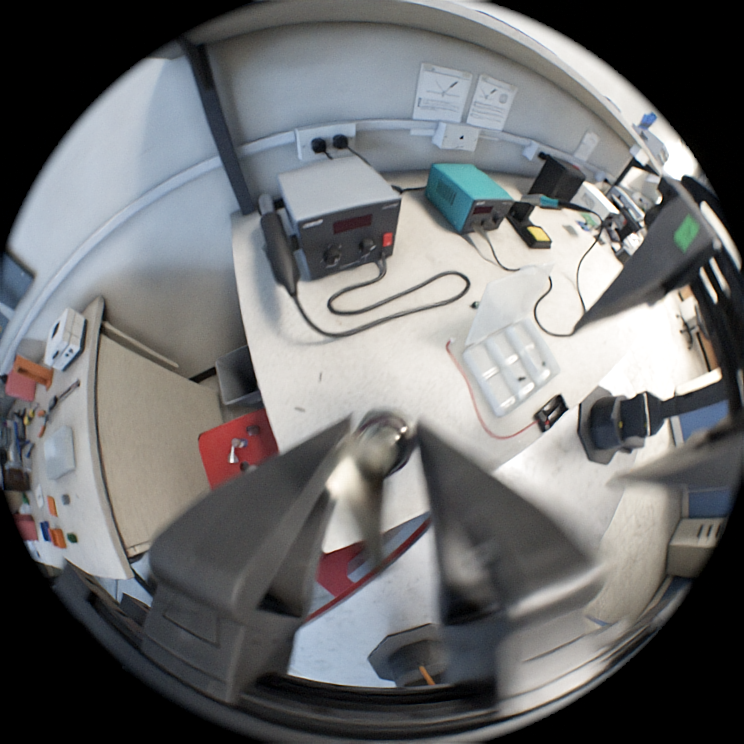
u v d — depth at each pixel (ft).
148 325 1.849
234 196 1.294
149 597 1.566
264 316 1.125
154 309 1.743
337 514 0.868
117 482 0.981
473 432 0.997
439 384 1.059
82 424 0.840
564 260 1.434
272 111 0.827
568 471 1.277
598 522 1.133
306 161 1.295
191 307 2.035
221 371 2.572
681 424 3.066
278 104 0.795
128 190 0.724
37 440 0.674
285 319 1.123
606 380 1.519
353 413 1.002
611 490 1.214
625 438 1.090
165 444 1.747
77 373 0.940
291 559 0.171
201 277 1.796
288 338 1.093
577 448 1.330
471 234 1.399
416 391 1.044
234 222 1.361
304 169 0.958
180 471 1.803
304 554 0.175
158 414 1.802
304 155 1.143
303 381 1.033
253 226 1.342
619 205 1.496
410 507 0.890
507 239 1.424
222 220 1.423
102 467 0.893
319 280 1.204
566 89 0.602
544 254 1.421
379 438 0.266
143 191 0.815
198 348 2.676
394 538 1.993
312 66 0.604
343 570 2.117
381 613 0.973
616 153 1.376
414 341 1.118
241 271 1.213
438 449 0.215
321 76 0.693
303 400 1.007
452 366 1.089
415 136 1.334
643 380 3.912
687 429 2.812
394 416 0.367
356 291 1.190
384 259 1.198
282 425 0.969
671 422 3.479
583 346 1.184
